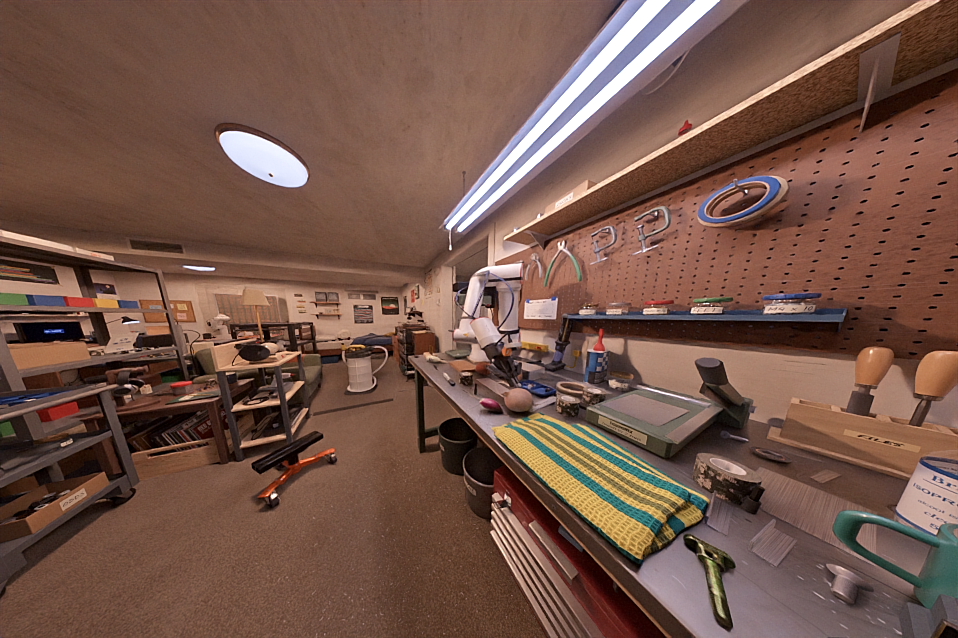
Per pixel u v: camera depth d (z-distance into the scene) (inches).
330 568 26.15
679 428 14.02
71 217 53.31
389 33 18.61
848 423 12.74
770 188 14.57
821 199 14.30
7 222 55.07
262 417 64.99
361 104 24.87
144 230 61.47
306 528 31.07
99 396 32.10
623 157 25.31
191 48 19.64
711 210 17.92
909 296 12.20
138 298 118.20
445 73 21.69
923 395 11.04
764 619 6.13
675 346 22.32
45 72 21.56
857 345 13.60
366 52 19.95
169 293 123.25
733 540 8.28
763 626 5.99
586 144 29.19
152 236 66.13
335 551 28.03
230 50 19.79
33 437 31.70
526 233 34.92
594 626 15.34
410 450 49.01
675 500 9.19
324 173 36.92
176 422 44.93
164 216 52.83
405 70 21.42
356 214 51.90
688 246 20.27
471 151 32.01
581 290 30.61
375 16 17.55
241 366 43.34
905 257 12.22
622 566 7.46
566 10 17.22
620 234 25.48
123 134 28.94
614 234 25.02
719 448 14.00
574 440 14.05
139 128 28.02
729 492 9.95
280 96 23.95
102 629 21.08
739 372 18.57
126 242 64.30
